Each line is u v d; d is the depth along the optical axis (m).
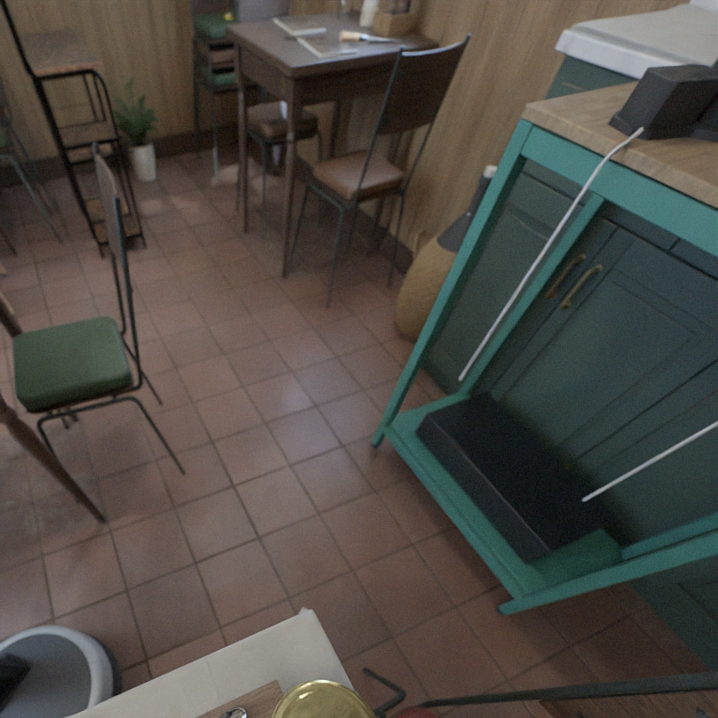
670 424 0.916
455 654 1.094
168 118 2.589
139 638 1.128
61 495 1.372
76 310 1.897
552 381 1.133
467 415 1.193
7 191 2.532
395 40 1.399
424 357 1.059
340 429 1.504
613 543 1.088
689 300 0.804
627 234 0.856
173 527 1.303
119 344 1.057
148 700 0.354
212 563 1.238
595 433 1.074
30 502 1.361
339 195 1.558
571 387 1.089
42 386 0.977
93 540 1.284
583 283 0.967
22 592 1.200
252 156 2.749
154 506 1.345
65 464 1.438
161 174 2.626
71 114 2.393
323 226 2.260
